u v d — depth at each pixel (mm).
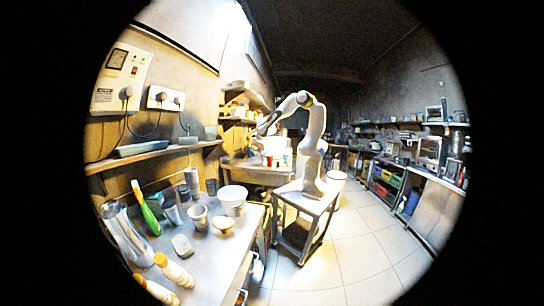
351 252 666
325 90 4750
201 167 753
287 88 5019
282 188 820
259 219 425
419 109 844
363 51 1543
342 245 796
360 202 1541
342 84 3743
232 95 980
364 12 492
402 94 1215
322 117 641
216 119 914
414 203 651
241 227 358
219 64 783
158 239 155
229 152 1190
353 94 3477
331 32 1315
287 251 824
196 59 500
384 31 645
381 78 1766
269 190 1803
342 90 4352
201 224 281
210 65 645
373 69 1972
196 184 475
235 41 896
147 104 259
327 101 5173
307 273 545
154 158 357
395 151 1505
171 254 134
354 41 1346
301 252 651
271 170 937
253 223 390
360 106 3100
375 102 2258
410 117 1117
